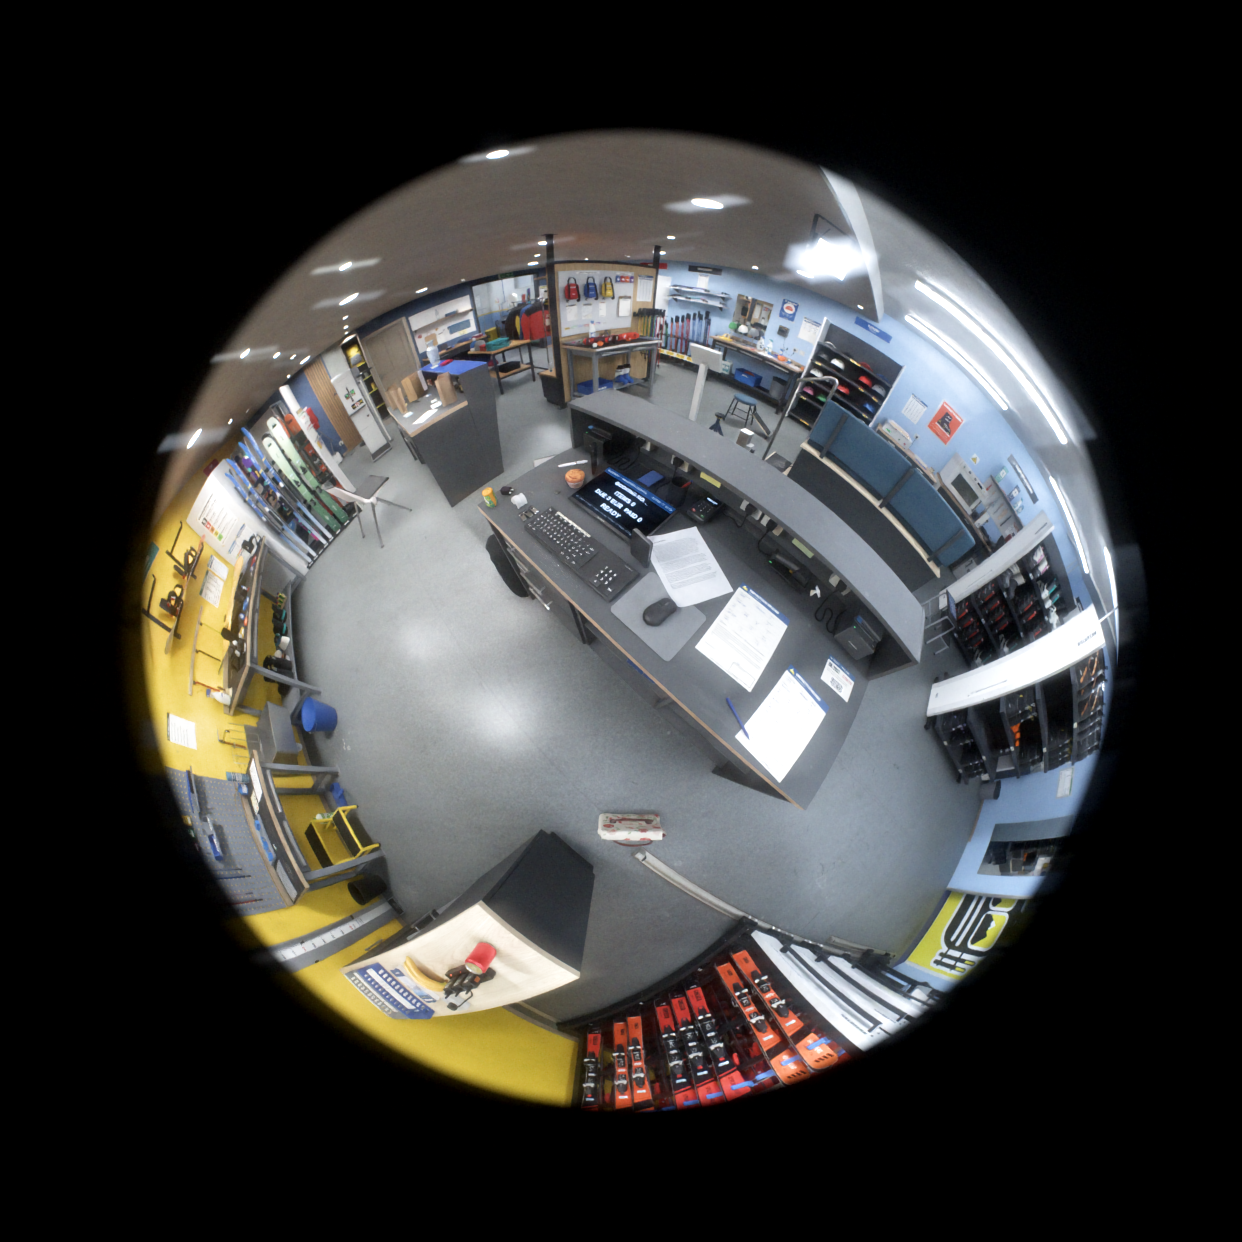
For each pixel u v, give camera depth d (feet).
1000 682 2.285
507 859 3.070
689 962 2.551
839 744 2.140
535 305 7.143
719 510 3.117
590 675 5.186
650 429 2.643
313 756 3.554
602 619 2.568
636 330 7.863
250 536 2.604
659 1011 1.457
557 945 1.411
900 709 4.984
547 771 4.427
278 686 3.259
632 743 4.724
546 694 4.994
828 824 3.958
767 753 2.124
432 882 3.047
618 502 3.038
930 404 4.524
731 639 2.544
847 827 3.864
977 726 2.884
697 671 2.414
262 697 2.609
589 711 4.918
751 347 8.840
